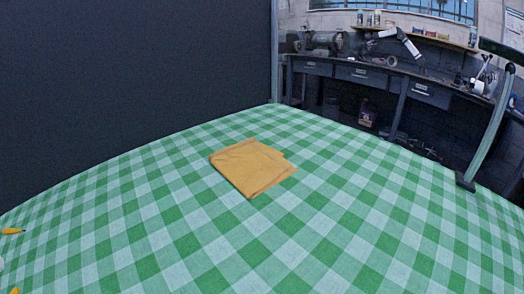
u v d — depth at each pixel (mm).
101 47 269
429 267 153
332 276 175
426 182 302
